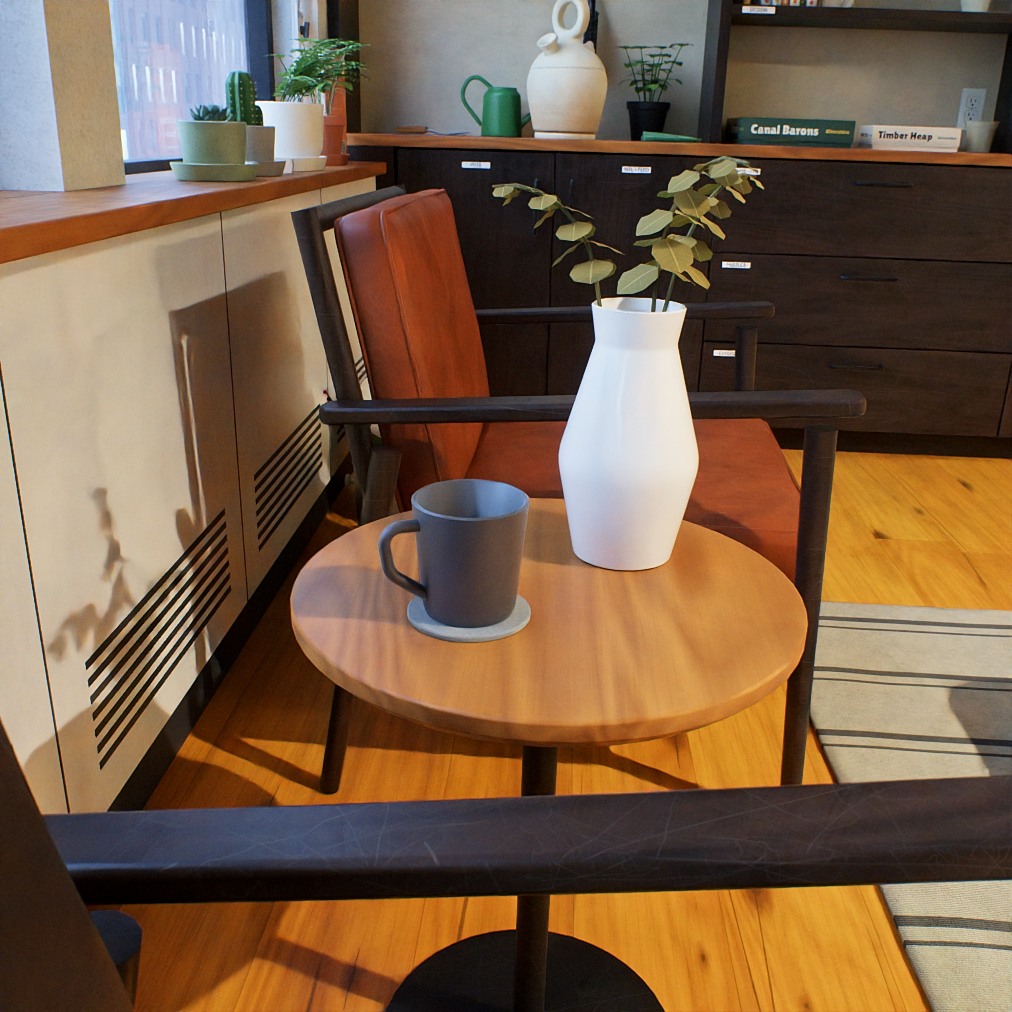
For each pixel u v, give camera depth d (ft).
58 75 4.221
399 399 3.963
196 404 4.685
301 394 6.625
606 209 8.878
